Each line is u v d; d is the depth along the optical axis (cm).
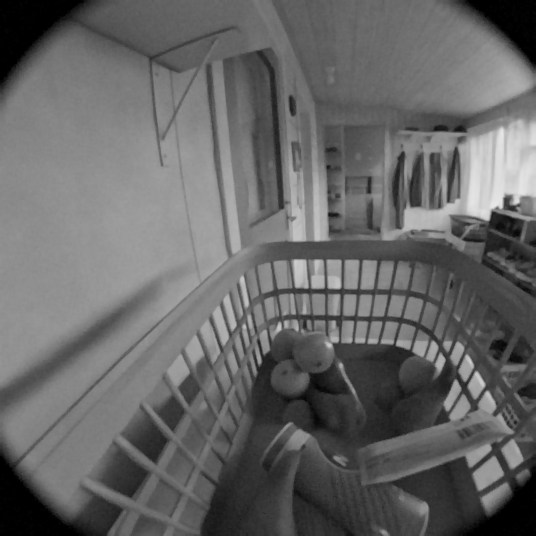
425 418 25.9
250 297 40.8
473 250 213.2
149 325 39.5
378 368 43.2
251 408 35.3
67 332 24.7
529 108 130.3
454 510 18.3
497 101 162.4
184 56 34.7
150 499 23.1
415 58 134.4
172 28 26.1
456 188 268.6
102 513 24.7
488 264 196.6
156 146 38.5
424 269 297.2
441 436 19.2
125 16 21.3
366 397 37.2
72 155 24.0
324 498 18.5
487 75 126.9
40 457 8.3
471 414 20.5
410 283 40.0
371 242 41.0
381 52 136.8
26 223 19.7
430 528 17.4
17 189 18.3
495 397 104.5
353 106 276.8
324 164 317.2
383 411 33.7
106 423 12.6
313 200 265.1
